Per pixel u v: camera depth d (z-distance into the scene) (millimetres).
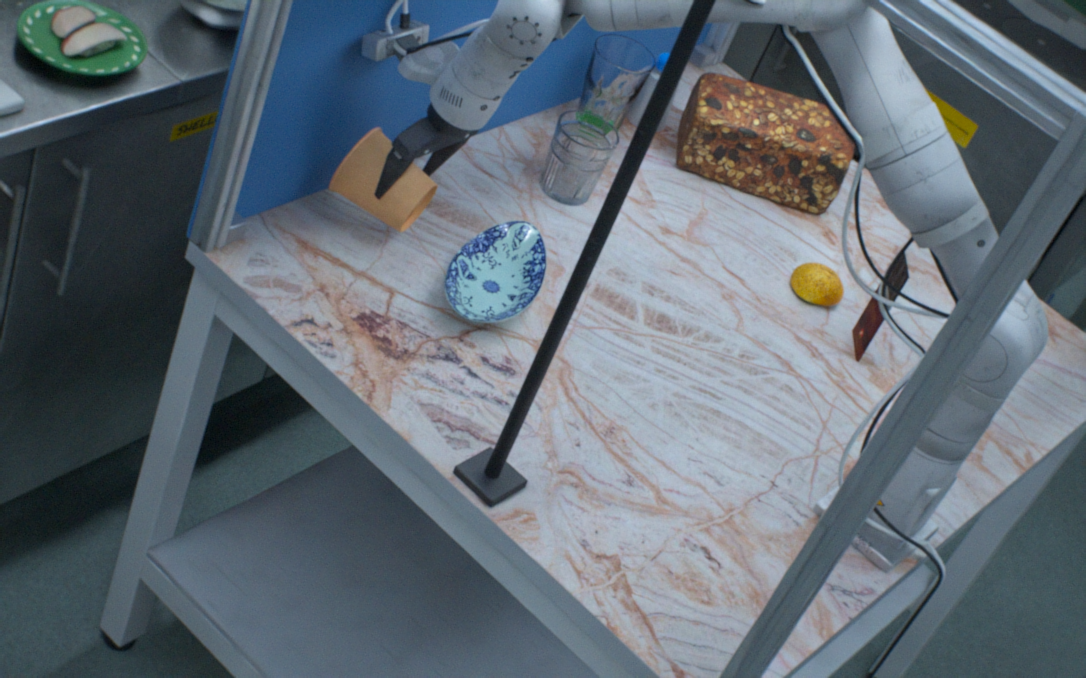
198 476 2790
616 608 1830
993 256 1383
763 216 2488
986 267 1390
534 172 2381
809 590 1616
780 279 2384
